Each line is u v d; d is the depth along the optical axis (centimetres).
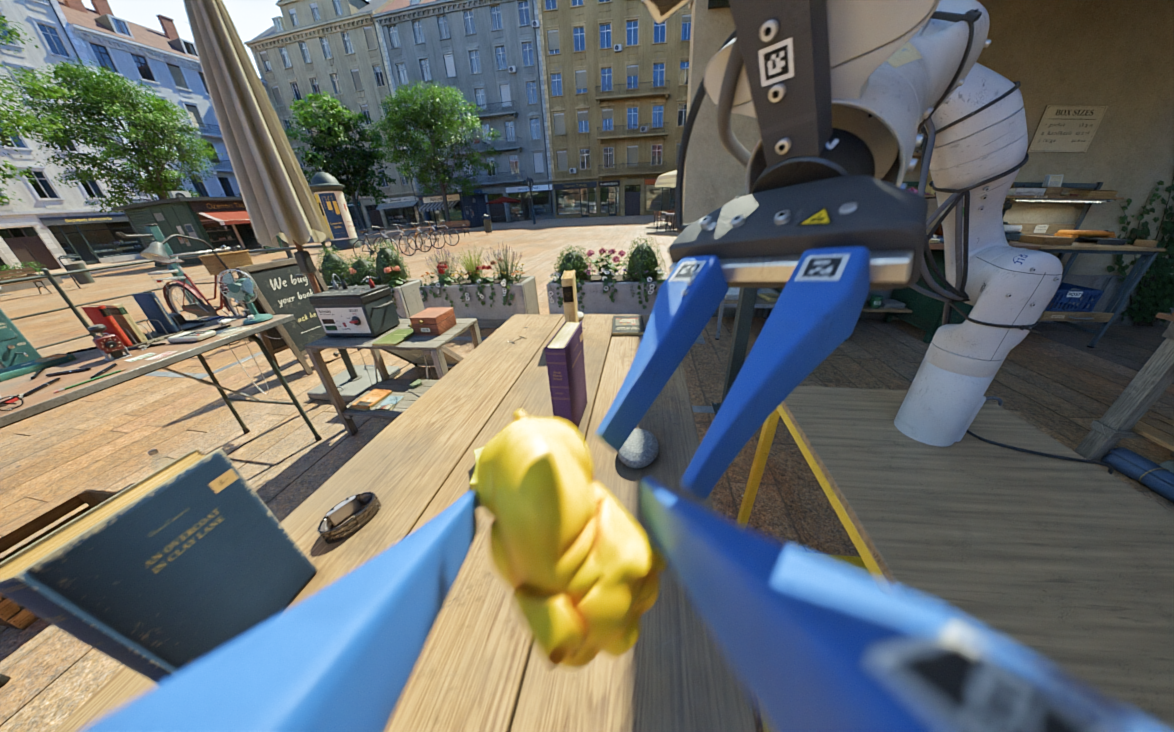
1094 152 233.4
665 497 8.9
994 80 32.4
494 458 9.7
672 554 8.1
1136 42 199.8
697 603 6.6
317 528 40.7
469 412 68.8
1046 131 232.4
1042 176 247.1
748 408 9.4
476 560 39.0
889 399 65.2
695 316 14.2
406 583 5.3
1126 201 244.0
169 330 137.4
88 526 20.6
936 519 39.8
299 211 175.5
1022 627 28.4
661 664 28.9
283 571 33.5
